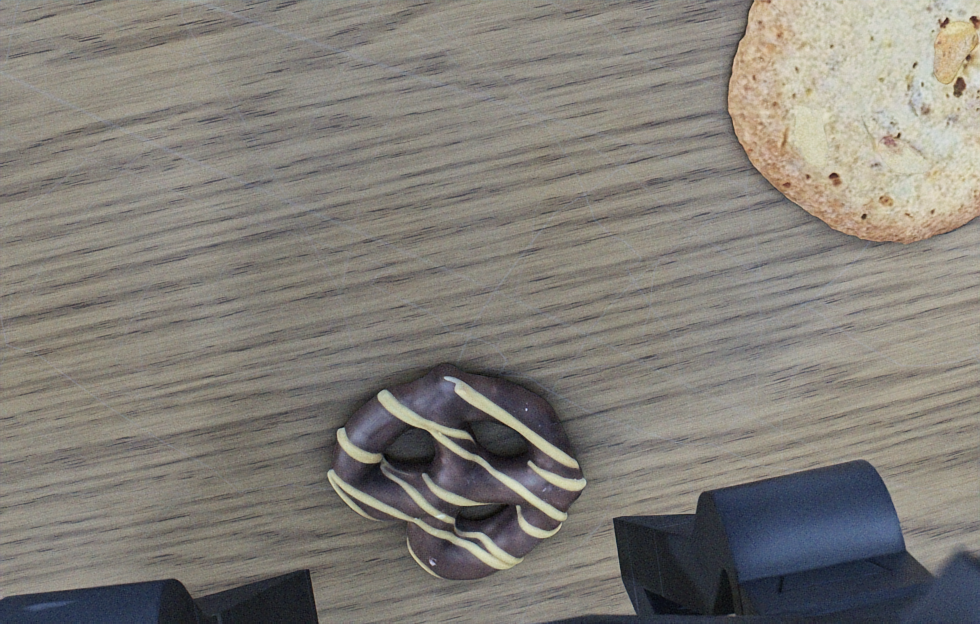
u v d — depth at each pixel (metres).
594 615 0.133
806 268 0.310
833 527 0.176
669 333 0.307
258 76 0.275
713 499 0.178
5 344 0.277
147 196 0.276
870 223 0.305
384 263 0.290
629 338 0.305
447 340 0.297
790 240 0.308
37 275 0.275
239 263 0.283
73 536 0.289
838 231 0.310
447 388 0.291
